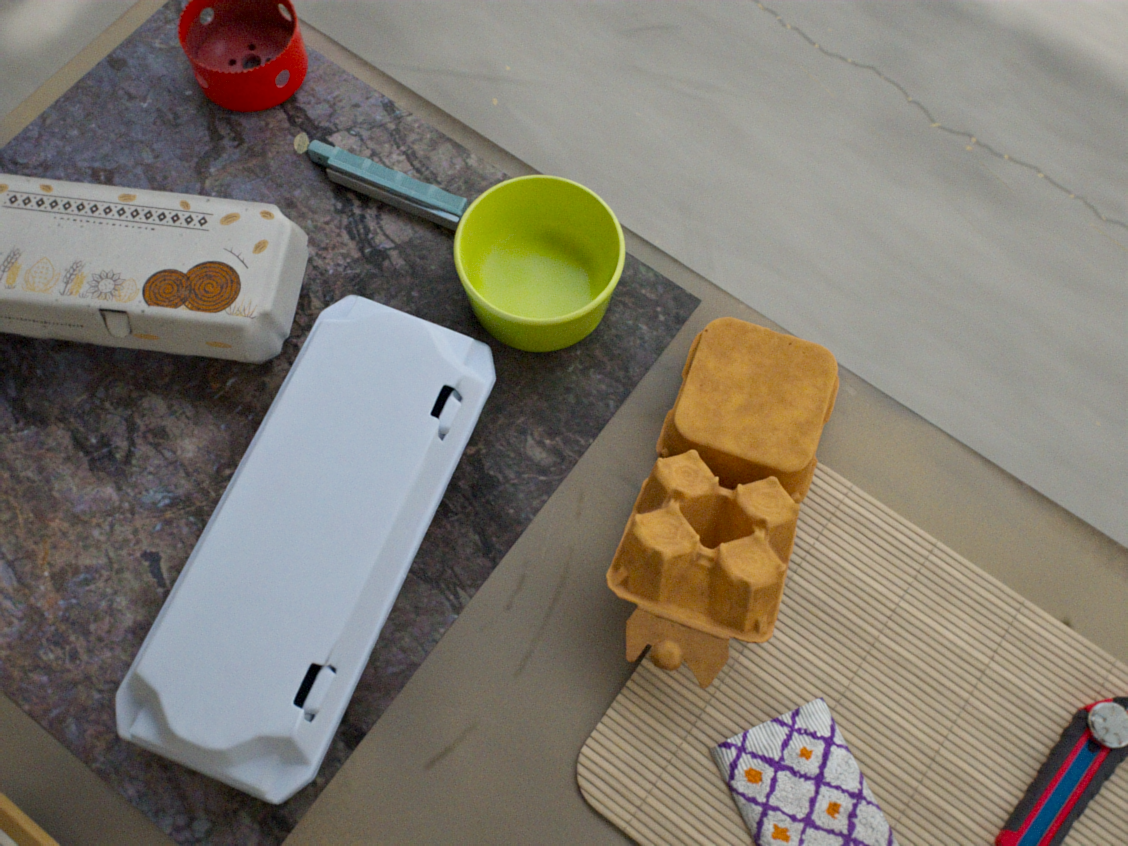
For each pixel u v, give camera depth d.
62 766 0.633
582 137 1.792
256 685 0.593
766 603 0.614
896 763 0.642
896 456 0.718
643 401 0.729
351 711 0.648
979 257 1.725
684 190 1.758
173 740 0.590
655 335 0.746
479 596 0.677
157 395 0.721
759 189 1.763
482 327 0.745
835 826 0.620
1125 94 1.852
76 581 0.673
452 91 1.820
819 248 1.724
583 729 0.648
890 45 1.879
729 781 0.631
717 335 0.706
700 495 0.651
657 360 0.740
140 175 0.784
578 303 0.746
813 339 1.664
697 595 0.623
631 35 1.874
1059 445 1.608
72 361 0.728
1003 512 0.706
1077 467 1.596
